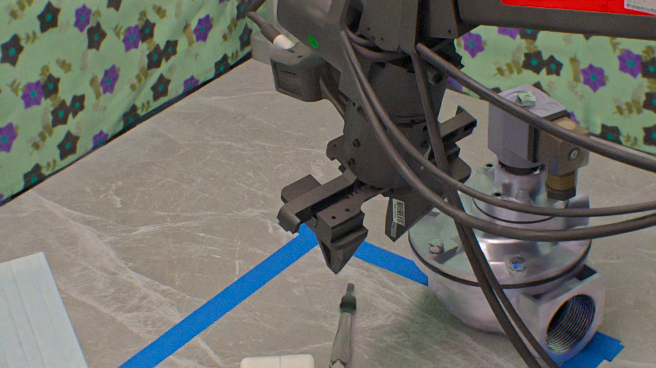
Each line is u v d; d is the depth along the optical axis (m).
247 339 1.131
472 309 1.094
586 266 1.090
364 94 0.885
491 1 0.836
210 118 1.418
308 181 1.012
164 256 1.228
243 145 1.374
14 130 1.293
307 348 1.120
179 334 1.139
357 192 0.994
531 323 1.064
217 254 1.228
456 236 1.088
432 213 1.124
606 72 1.331
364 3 0.915
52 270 1.216
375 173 0.978
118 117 1.397
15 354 1.121
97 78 1.355
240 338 1.133
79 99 1.342
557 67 1.371
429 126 0.883
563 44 1.354
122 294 1.185
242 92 1.460
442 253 1.076
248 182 1.320
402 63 0.914
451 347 1.115
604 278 1.082
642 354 1.101
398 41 0.878
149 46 1.405
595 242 1.224
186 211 1.284
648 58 1.297
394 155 0.861
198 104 1.442
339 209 0.980
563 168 1.027
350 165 0.983
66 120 1.337
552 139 1.020
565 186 1.042
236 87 1.469
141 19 1.385
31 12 1.265
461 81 0.855
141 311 1.165
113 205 1.295
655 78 1.302
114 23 1.356
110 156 1.365
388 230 1.087
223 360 1.111
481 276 0.899
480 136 1.374
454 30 0.860
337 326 1.141
